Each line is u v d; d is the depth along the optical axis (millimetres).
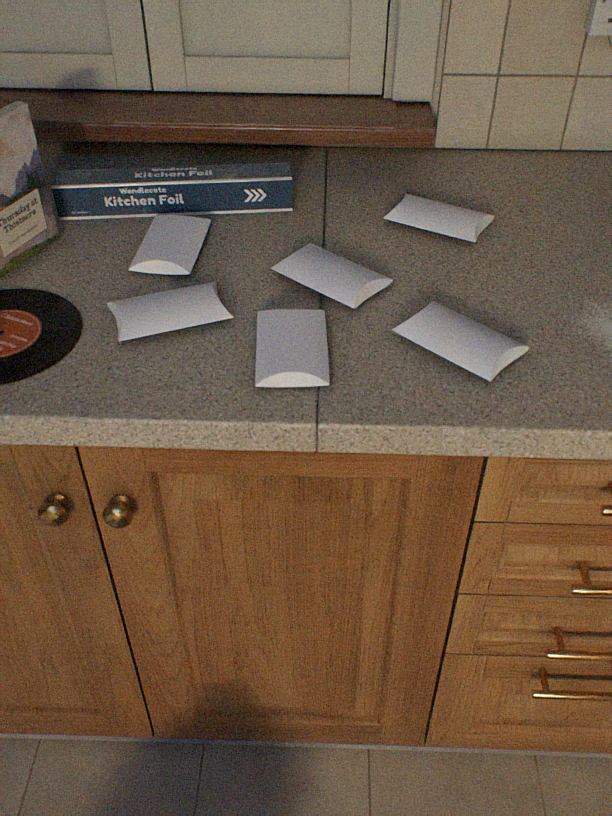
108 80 1189
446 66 1149
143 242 1009
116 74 1182
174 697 1237
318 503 923
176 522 963
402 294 948
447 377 838
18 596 1068
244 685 1208
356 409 801
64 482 911
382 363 854
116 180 1052
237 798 1408
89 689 1245
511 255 1012
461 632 1091
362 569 1005
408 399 813
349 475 888
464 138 1219
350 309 926
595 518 924
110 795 1411
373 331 895
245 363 853
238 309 925
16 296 938
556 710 1228
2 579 1043
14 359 853
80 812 1390
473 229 1025
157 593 1052
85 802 1402
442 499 910
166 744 1477
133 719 1289
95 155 1212
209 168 1078
